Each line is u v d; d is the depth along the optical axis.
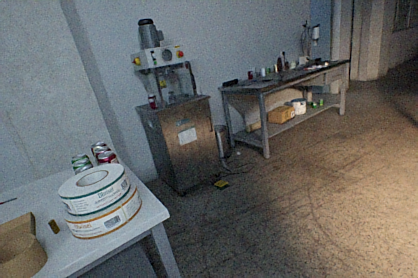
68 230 0.624
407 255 1.177
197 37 2.412
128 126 2.173
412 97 3.506
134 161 2.282
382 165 1.963
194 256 1.408
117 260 1.232
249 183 2.063
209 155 2.111
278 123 2.912
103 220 0.562
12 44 1.429
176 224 1.715
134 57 1.911
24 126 1.549
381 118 2.943
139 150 2.290
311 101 3.341
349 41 4.351
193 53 2.423
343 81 3.109
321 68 2.644
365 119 3.006
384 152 2.155
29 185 0.964
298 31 3.384
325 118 3.309
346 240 1.325
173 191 2.162
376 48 4.812
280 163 2.306
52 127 1.645
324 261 1.226
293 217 1.571
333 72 2.906
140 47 2.087
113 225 0.579
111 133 2.094
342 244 1.305
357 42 5.054
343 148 2.369
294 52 3.431
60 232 0.622
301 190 1.835
